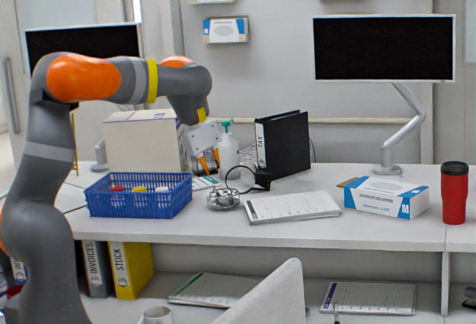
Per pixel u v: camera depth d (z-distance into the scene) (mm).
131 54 2562
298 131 2615
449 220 2151
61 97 1811
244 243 2118
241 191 2483
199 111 2175
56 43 2581
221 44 4070
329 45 2465
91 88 1819
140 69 1985
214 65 4119
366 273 2393
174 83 2052
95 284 2285
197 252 2446
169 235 2141
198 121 2192
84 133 4223
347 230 2136
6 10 4009
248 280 2369
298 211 2240
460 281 2360
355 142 4177
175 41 3973
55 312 1878
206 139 2247
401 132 2592
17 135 4286
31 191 1843
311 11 3944
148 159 2571
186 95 2122
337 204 2306
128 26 2526
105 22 3966
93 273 2272
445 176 2106
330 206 2274
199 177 2608
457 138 4052
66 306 1898
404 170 2654
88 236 2180
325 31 2449
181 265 2472
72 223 2241
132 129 2529
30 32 2578
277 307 782
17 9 4014
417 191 2227
